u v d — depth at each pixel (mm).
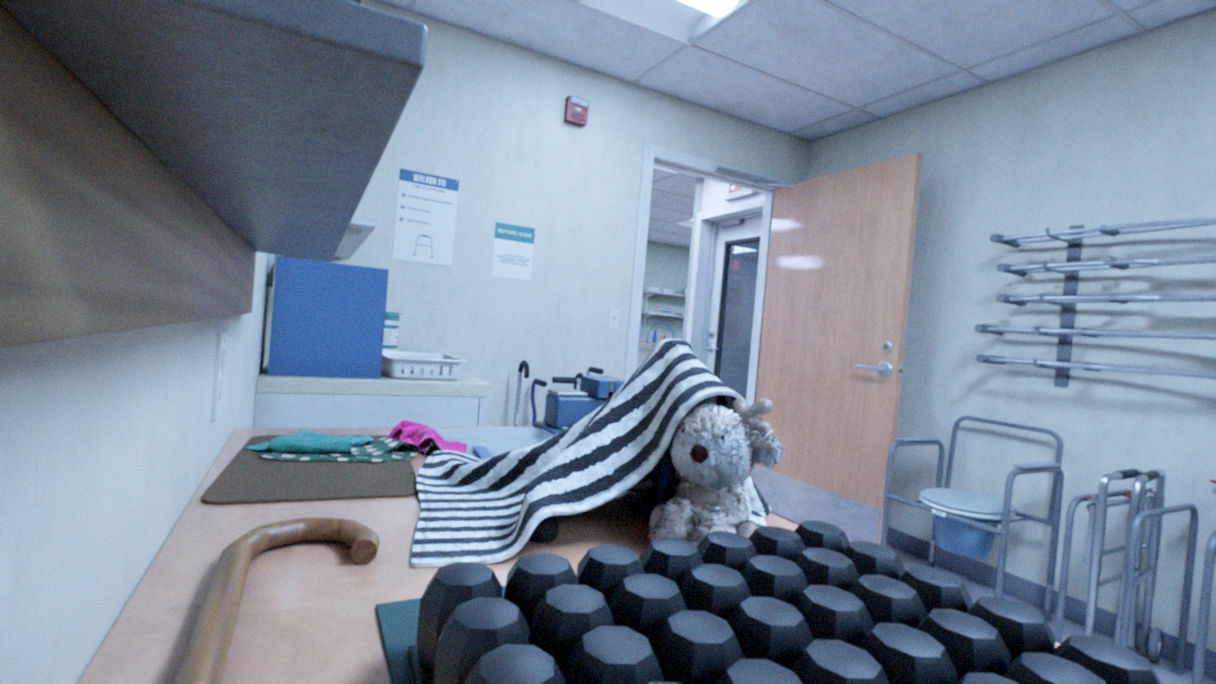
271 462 764
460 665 282
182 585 428
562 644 307
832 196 3307
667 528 557
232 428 943
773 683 259
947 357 2960
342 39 168
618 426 627
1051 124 2608
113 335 335
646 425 622
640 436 618
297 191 391
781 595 382
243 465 740
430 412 1527
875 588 377
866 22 2421
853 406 3086
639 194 3275
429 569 490
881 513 2897
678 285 8888
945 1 2240
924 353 3072
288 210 474
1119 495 2139
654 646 313
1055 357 2533
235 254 679
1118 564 2293
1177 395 2171
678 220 6927
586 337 3166
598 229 3164
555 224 3043
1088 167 2471
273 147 284
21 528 240
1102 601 2330
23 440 236
